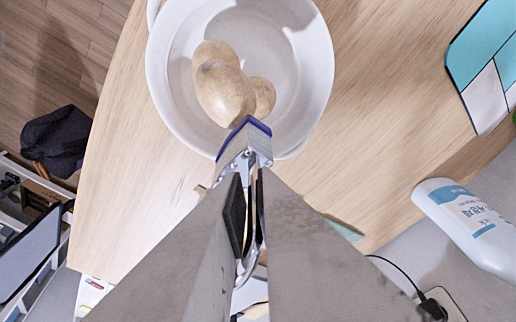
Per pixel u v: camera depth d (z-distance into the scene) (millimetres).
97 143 228
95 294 714
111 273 398
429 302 253
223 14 151
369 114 225
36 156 690
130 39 172
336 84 205
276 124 205
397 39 181
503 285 201
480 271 236
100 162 243
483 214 203
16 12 697
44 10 718
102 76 914
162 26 130
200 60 142
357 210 317
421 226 351
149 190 273
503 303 191
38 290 959
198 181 268
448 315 237
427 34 177
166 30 134
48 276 1051
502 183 260
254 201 70
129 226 313
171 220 308
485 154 268
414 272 321
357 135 240
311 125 177
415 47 185
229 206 53
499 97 210
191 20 141
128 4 759
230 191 62
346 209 314
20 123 1002
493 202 262
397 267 327
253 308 524
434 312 240
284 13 140
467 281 245
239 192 71
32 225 540
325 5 165
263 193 54
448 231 231
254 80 155
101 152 236
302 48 160
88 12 755
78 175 1232
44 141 732
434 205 255
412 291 307
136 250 351
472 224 201
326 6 165
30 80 881
